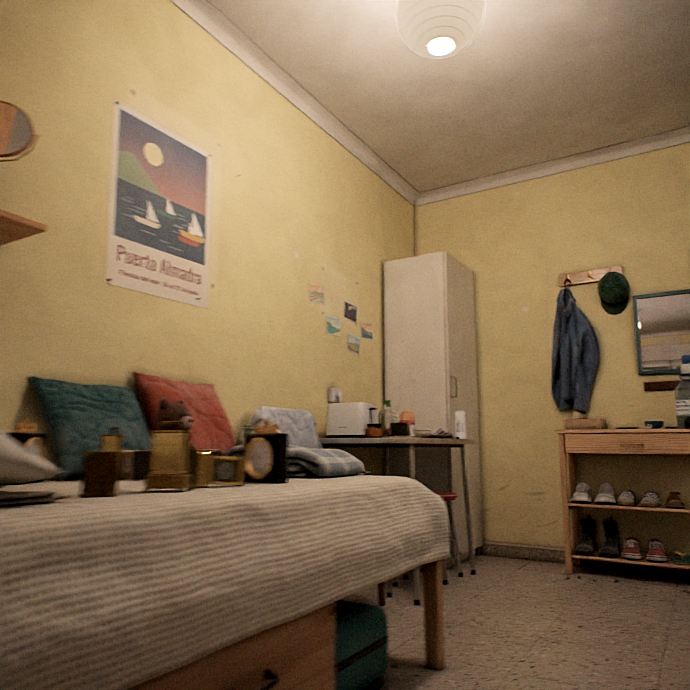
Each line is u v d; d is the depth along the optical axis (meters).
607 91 3.155
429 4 2.024
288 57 2.882
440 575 1.910
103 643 0.846
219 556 1.084
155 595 0.938
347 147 3.629
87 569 0.867
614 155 3.754
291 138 3.117
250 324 2.700
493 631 2.239
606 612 2.511
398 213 4.217
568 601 2.684
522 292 3.947
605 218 3.736
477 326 4.079
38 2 1.924
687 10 2.582
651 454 3.415
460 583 3.023
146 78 2.289
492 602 2.656
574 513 3.538
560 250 3.855
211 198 2.546
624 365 3.556
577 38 2.750
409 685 1.730
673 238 3.516
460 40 2.115
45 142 1.901
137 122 2.229
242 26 2.673
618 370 3.569
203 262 2.469
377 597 2.734
